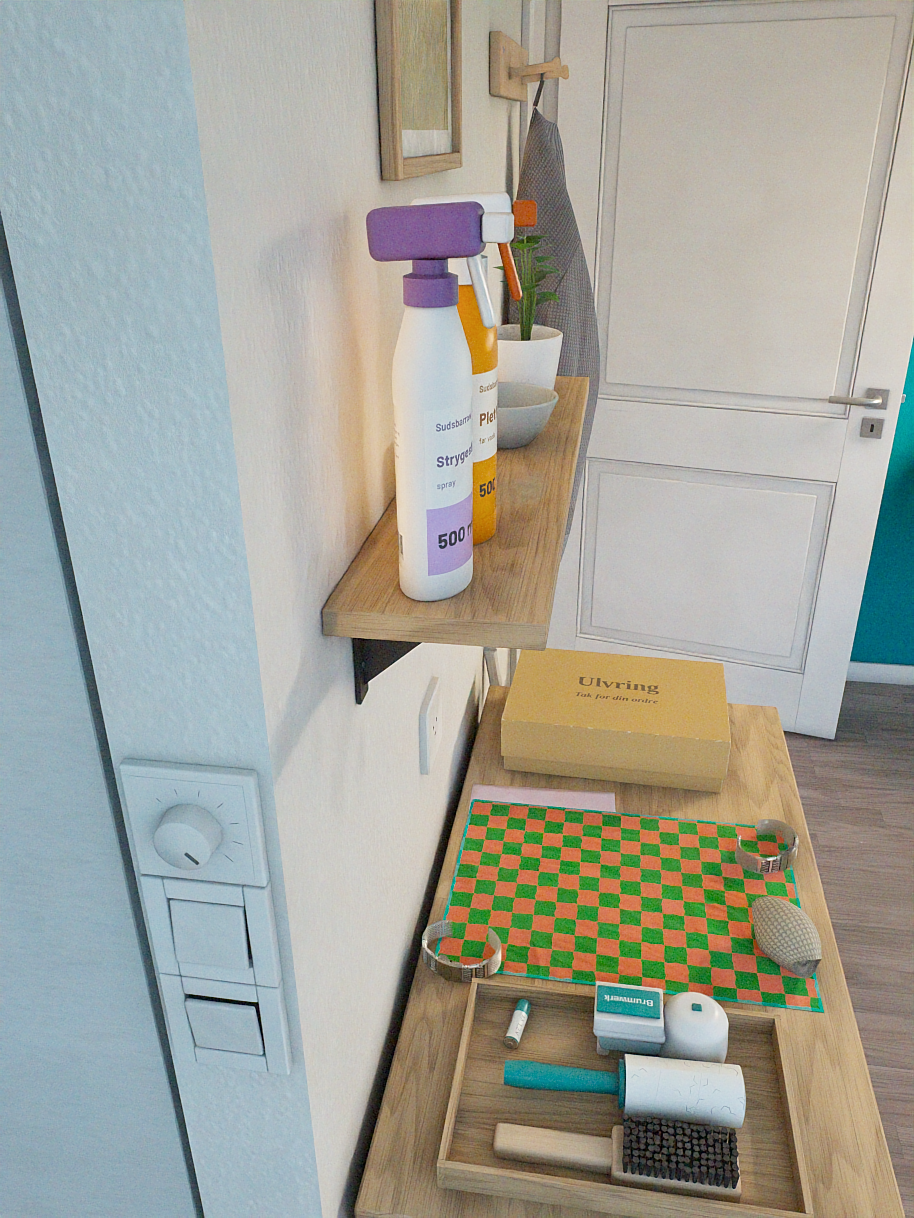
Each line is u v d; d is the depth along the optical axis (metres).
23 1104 0.763
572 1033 0.936
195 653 0.534
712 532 2.744
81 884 0.643
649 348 2.592
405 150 0.767
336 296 0.630
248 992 0.634
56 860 0.637
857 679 3.191
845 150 2.245
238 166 0.459
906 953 2.140
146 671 0.544
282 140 0.514
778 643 2.814
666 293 2.518
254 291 0.489
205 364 0.459
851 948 2.154
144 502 0.497
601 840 1.198
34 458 0.507
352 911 0.782
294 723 0.599
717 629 2.864
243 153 0.463
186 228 0.432
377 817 0.852
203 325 0.451
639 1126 0.811
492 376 0.689
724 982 0.998
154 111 0.413
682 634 2.911
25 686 0.576
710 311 2.498
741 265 2.426
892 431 2.460
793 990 0.988
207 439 0.476
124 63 0.406
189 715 0.553
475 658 1.462
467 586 0.667
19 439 0.504
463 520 0.637
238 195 0.461
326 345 0.615
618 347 2.620
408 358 0.582
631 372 2.636
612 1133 0.826
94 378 0.471
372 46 0.677
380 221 0.566
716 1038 0.869
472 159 1.137
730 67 2.257
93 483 0.497
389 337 0.782
